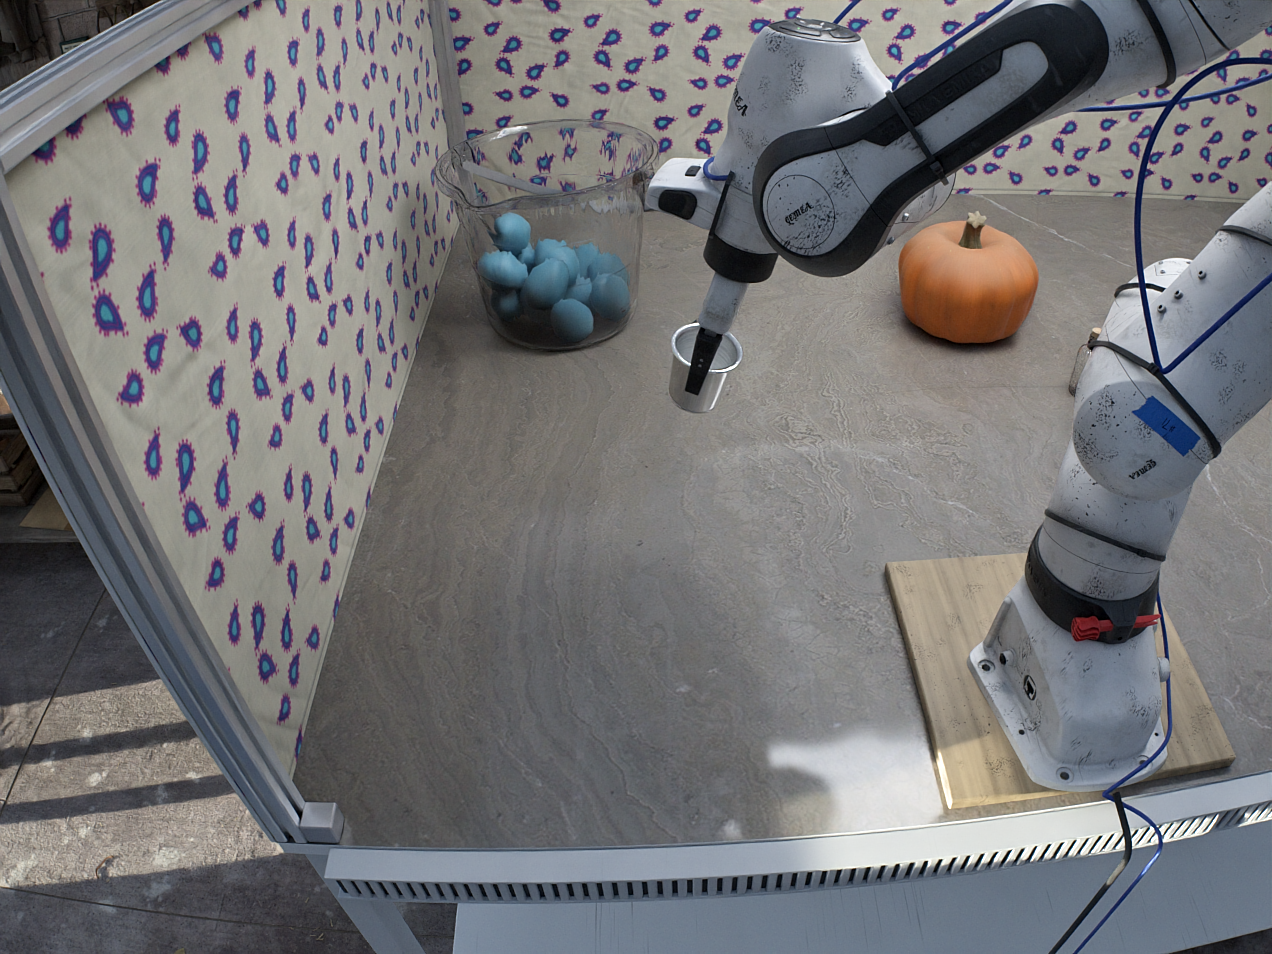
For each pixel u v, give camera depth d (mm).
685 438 1155
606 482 1098
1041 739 751
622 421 1190
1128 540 662
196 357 665
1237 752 739
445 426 1204
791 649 887
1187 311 532
